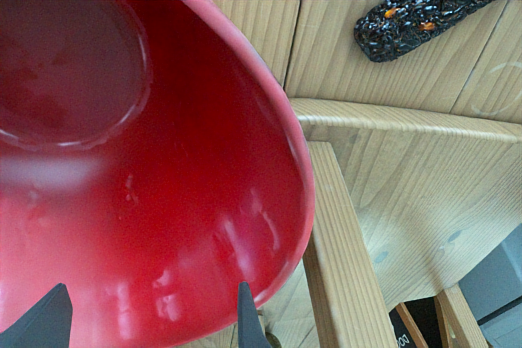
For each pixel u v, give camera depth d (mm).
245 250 198
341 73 271
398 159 311
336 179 253
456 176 344
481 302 1661
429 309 1881
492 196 386
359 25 232
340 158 299
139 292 247
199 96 214
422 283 552
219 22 75
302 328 708
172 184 253
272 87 89
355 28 234
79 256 263
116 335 238
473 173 345
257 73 86
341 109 277
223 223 216
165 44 214
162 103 248
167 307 235
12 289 241
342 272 202
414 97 298
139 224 263
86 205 275
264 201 175
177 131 246
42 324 107
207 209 229
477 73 285
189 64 206
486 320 1606
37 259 256
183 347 706
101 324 243
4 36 201
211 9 72
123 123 267
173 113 245
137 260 256
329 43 250
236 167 198
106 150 276
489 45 264
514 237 1706
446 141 302
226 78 166
